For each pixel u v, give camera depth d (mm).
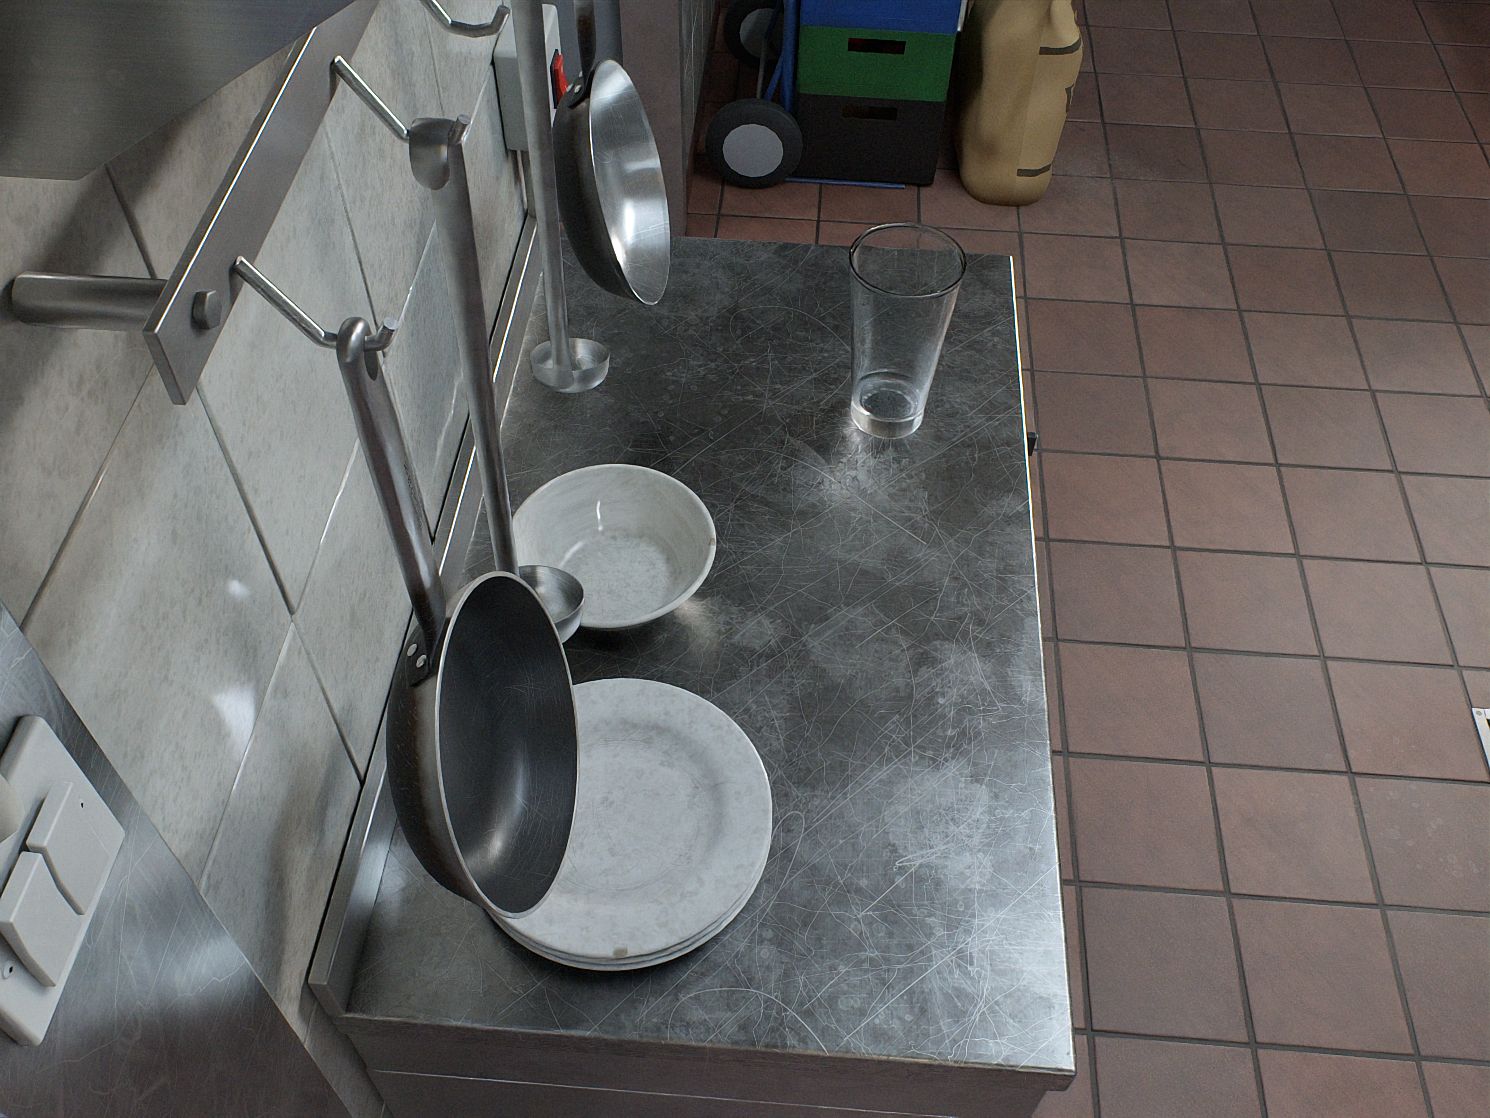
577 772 787
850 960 835
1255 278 2668
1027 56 2532
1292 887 1847
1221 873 1861
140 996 568
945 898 862
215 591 620
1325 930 1809
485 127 1059
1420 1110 1663
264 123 489
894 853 882
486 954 835
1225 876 1859
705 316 1213
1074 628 2120
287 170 512
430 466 967
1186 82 3113
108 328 449
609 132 1068
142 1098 577
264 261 650
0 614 449
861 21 2559
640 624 934
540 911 815
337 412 766
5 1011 453
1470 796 1941
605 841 852
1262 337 2557
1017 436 1123
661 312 1215
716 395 1149
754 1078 852
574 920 812
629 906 822
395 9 820
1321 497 2302
